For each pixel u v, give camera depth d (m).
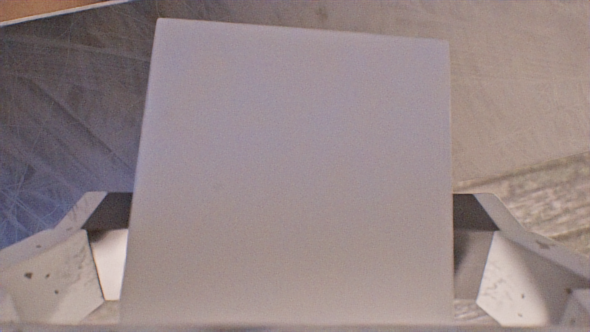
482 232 0.082
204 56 0.085
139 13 0.137
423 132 0.083
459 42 0.142
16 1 0.770
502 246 0.080
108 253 0.084
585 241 0.133
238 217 0.079
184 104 0.082
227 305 0.076
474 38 0.142
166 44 0.085
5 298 0.063
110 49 0.135
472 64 0.141
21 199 0.128
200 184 0.080
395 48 0.086
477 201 0.091
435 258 0.078
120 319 0.074
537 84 0.141
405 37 0.087
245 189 0.080
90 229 0.081
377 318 0.076
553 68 0.142
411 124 0.083
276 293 0.076
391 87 0.085
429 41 0.087
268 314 0.075
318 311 0.076
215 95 0.083
